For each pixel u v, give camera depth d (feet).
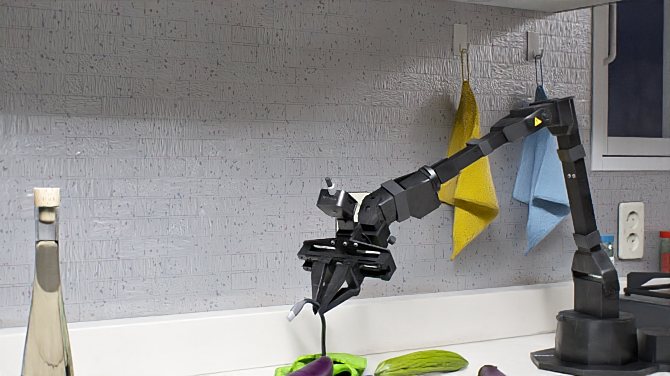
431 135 6.142
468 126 6.162
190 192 5.293
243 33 5.439
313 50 5.678
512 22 6.474
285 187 5.600
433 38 6.133
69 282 4.956
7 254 4.791
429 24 6.114
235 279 5.446
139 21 5.120
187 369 5.088
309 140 5.677
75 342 4.774
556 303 6.464
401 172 6.026
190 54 5.275
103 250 5.045
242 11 5.432
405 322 5.819
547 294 6.420
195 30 5.287
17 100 4.800
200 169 5.321
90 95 4.991
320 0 5.695
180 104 5.251
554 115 5.169
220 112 5.376
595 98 6.877
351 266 4.687
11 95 4.784
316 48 5.688
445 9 6.178
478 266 6.366
